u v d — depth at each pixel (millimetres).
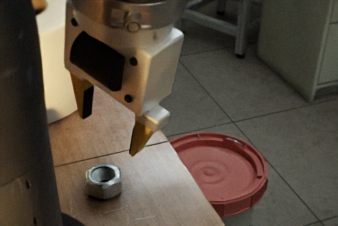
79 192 502
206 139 1612
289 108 2226
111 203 489
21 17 213
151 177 518
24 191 254
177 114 2195
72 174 522
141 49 345
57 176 520
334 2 2006
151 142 563
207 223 469
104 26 333
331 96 2299
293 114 2190
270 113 2198
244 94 2316
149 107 386
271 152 1989
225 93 2323
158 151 551
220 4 2943
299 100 2275
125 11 319
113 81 363
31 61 229
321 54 2130
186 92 2331
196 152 1597
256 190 1418
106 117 601
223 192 1455
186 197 495
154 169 528
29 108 238
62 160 540
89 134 575
